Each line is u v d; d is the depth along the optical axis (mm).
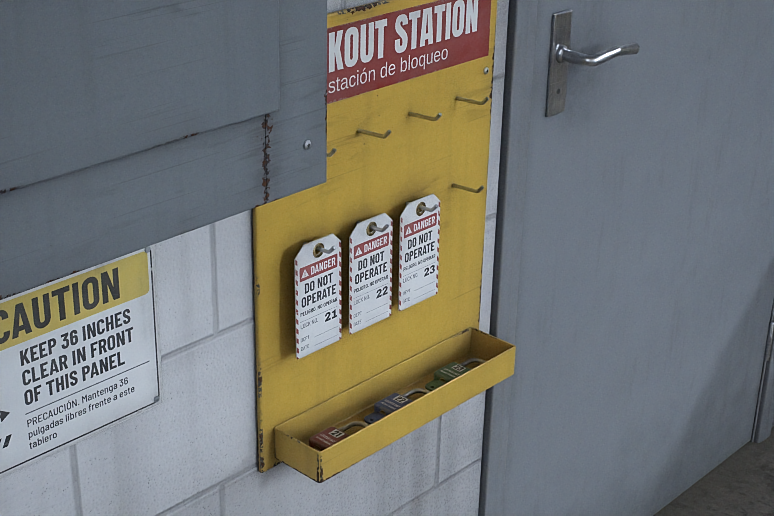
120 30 1117
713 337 2559
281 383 1640
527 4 1774
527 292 2019
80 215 1156
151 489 1541
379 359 1772
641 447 2472
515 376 2067
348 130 1591
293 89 1301
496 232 1904
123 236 1199
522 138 1860
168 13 1149
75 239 1160
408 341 1808
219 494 1631
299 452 1631
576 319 2152
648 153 2161
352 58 1557
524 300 2020
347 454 1645
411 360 1821
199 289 1501
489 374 1828
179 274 1472
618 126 2068
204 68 1198
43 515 1430
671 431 2547
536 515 2253
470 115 1757
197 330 1519
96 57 1107
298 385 1665
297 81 1302
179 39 1166
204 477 1602
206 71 1200
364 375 1759
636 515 2547
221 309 1537
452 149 1751
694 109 2231
